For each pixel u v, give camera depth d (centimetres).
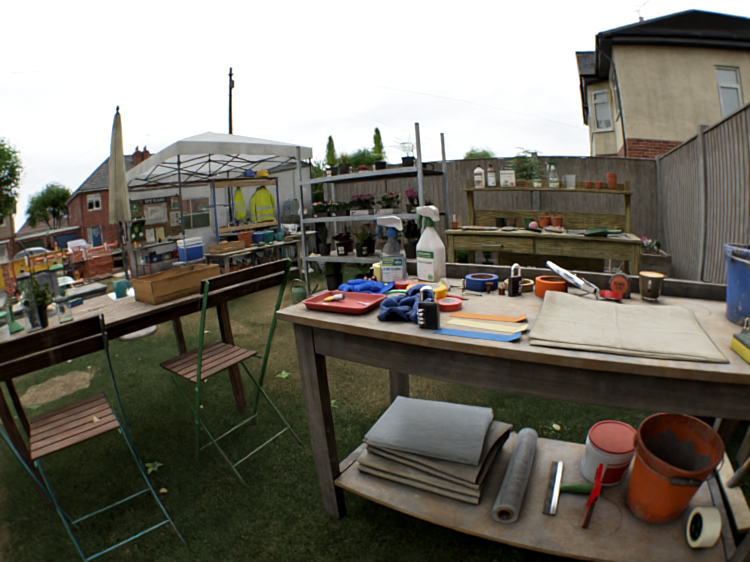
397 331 76.8
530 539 73.3
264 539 101.9
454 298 93.0
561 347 59.9
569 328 67.4
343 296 102.2
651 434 79.8
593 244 212.9
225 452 151.3
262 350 279.5
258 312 390.7
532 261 309.8
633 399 53.0
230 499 119.6
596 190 234.7
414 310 82.2
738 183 140.8
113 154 276.0
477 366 70.9
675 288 82.4
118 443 146.7
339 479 107.7
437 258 111.4
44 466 114.2
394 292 110.3
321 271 593.2
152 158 499.5
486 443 102.5
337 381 225.0
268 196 631.4
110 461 131.0
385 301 87.8
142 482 121.4
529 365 64.5
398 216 292.5
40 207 3007.6
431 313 75.7
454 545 95.5
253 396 206.0
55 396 186.2
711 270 198.0
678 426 75.8
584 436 139.7
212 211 832.2
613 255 206.0
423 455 101.0
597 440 89.9
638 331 61.3
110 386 210.4
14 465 108.3
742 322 53.4
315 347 95.9
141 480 123.1
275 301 435.7
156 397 200.8
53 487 102.8
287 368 246.6
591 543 65.7
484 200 542.7
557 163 462.4
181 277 153.2
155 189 690.0
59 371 225.1
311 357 97.2
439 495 96.9
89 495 105.6
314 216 355.6
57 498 97.5
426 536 101.4
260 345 291.7
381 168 301.2
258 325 343.8
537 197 491.5
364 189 660.9
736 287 54.7
